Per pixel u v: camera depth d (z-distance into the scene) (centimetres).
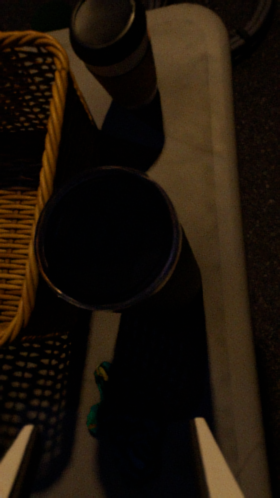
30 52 38.1
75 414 41.8
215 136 44.6
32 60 39.0
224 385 39.1
